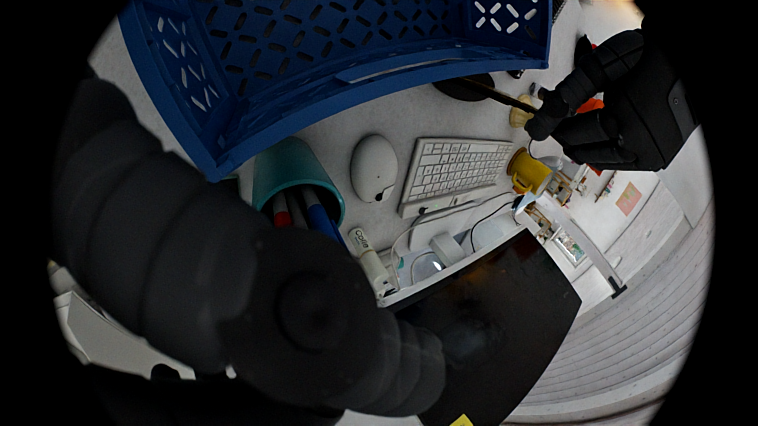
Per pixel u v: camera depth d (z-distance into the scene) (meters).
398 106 0.224
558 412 0.915
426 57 0.113
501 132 0.353
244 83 0.130
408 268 2.952
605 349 1.000
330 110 0.077
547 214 3.822
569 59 0.265
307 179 0.132
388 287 3.049
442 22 0.150
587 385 0.927
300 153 0.161
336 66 0.129
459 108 0.265
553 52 0.236
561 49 0.234
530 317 0.329
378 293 0.385
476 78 0.228
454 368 0.260
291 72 0.139
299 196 0.218
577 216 3.178
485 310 0.334
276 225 0.131
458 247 0.478
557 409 0.972
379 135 0.236
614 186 2.184
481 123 0.309
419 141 0.269
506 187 0.552
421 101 0.232
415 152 0.282
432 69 0.081
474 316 0.325
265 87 0.135
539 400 1.486
